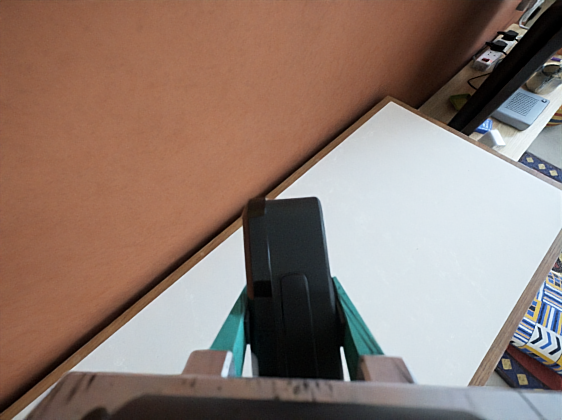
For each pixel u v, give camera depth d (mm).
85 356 334
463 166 445
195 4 168
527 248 367
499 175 431
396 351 313
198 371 71
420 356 309
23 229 189
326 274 101
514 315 326
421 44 533
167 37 169
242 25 203
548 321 881
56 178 180
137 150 212
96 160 192
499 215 395
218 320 344
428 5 428
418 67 632
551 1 1524
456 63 947
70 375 59
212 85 222
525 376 901
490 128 842
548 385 886
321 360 96
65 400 53
